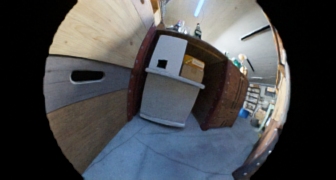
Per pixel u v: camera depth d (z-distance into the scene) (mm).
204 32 1050
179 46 358
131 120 394
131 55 239
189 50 555
